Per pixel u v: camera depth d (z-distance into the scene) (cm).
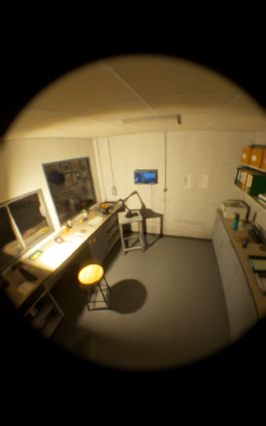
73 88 57.5
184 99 85.6
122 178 334.0
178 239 357.2
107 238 311.2
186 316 186.4
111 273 267.6
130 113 119.8
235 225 219.3
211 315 183.2
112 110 105.7
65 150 241.3
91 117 121.3
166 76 53.9
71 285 242.3
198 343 151.2
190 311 192.6
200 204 310.4
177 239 357.4
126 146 299.7
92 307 204.6
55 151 220.5
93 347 151.7
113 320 186.3
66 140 240.2
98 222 271.7
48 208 219.1
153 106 101.6
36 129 132.3
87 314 194.0
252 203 240.1
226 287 198.1
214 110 110.3
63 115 101.6
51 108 79.6
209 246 324.9
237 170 247.0
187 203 317.5
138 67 45.5
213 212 309.8
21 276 150.0
